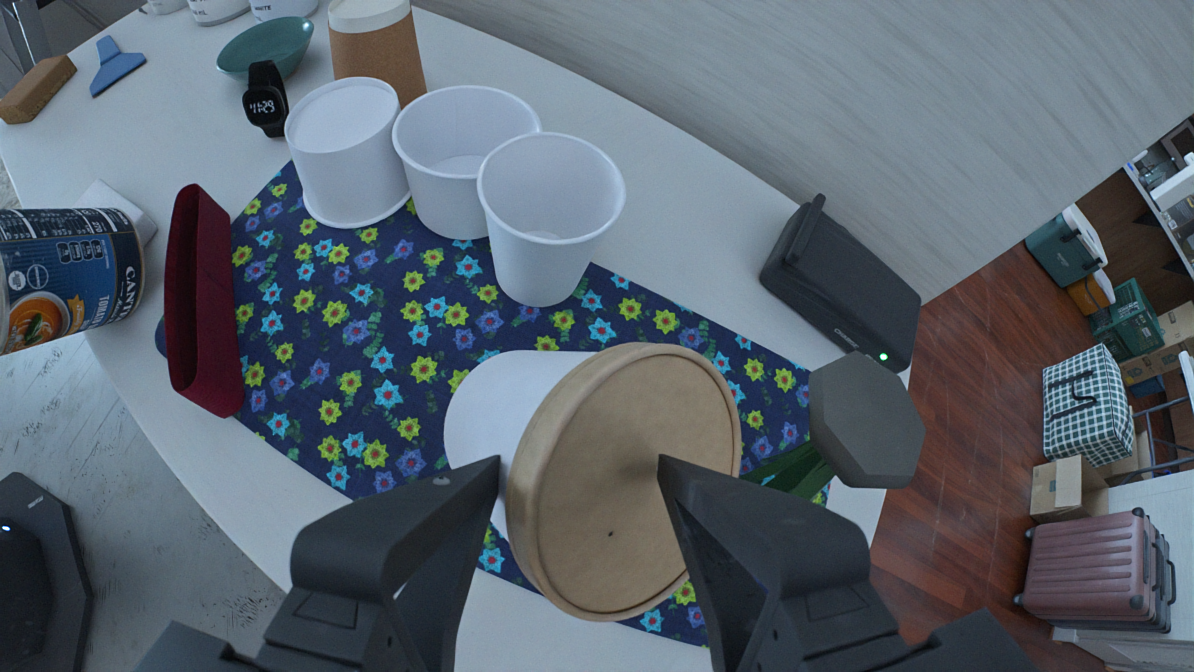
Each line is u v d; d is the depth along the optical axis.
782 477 0.219
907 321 0.323
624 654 0.214
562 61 0.452
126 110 0.266
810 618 0.058
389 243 0.282
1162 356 1.694
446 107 0.276
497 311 0.282
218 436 0.202
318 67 0.342
